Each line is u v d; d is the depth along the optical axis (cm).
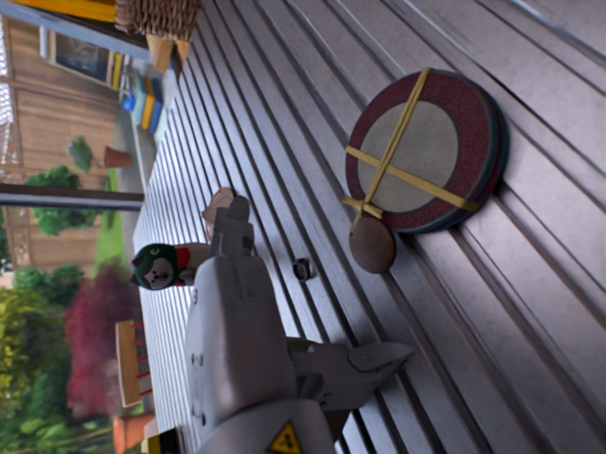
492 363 18.0
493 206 17.0
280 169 33.3
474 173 15.7
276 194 33.9
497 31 16.9
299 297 30.6
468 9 18.1
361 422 24.9
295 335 31.1
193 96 55.1
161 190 72.0
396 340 21.8
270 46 35.0
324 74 27.9
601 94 13.6
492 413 17.0
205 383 12.5
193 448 54.3
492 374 17.4
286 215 32.4
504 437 16.5
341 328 26.0
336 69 27.8
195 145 54.3
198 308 14.7
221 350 12.3
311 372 14.8
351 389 15.4
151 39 112.9
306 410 11.3
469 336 18.5
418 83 18.0
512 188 16.3
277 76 35.9
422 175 17.9
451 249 18.8
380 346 17.8
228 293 13.8
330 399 15.4
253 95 38.0
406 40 21.3
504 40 16.6
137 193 191.6
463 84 16.1
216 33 47.1
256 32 37.5
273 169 34.8
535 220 16.4
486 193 16.5
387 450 22.3
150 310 80.7
